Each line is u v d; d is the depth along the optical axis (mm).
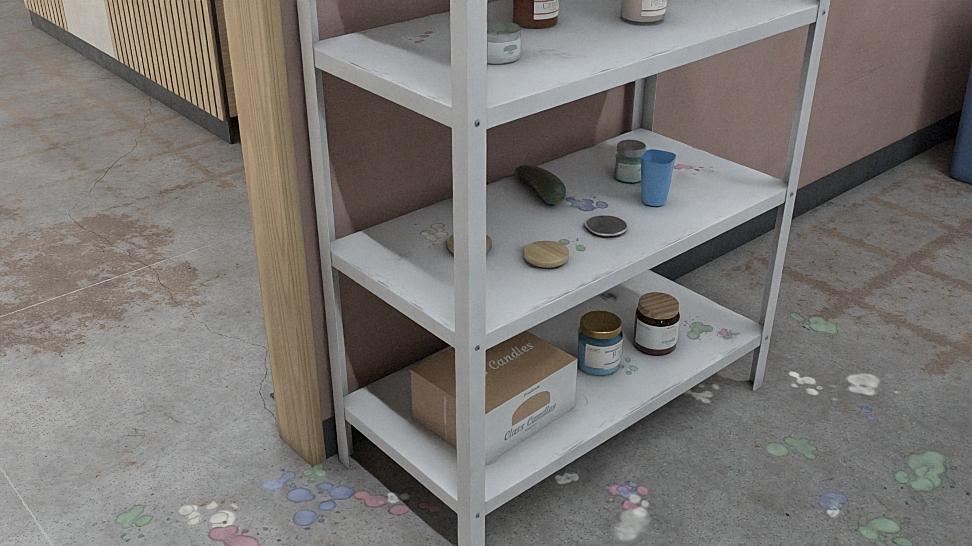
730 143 2680
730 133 2661
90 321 2568
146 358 2424
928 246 2924
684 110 2482
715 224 1918
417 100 1452
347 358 2035
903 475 2062
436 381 1875
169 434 2174
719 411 2247
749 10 1828
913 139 3435
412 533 1918
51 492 2015
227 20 1699
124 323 2560
